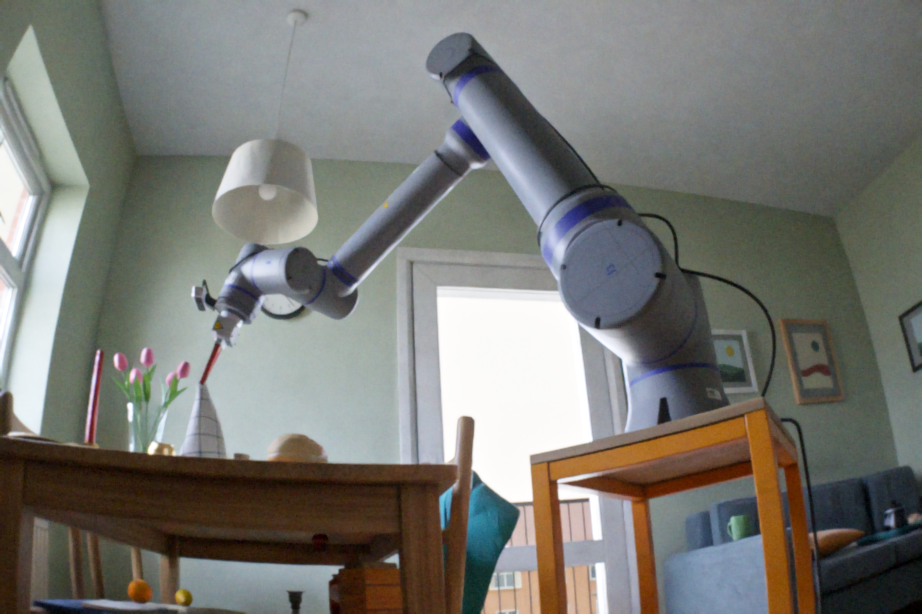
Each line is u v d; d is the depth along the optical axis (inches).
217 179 119.47
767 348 128.77
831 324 136.40
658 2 91.93
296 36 96.04
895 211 129.02
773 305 134.39
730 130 121.89
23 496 33.25
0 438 33.09
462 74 45.66
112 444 93.73
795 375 126.20
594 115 118.34
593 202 35.11
